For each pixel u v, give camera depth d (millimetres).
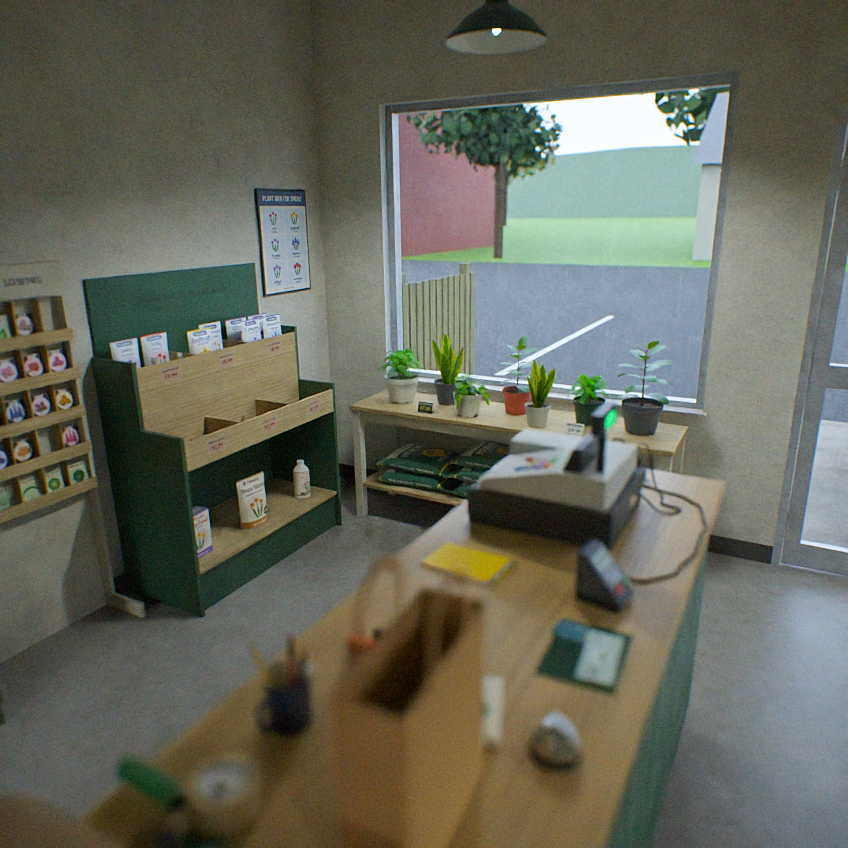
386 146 4051
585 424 3530
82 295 2964
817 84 2948
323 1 3927
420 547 1809
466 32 2423
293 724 1157
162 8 3124
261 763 1104
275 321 3785
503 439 3582
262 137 3780
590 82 3372
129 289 3146
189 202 3401
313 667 1336
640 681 1287
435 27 3662
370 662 904
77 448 2961
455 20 3603
